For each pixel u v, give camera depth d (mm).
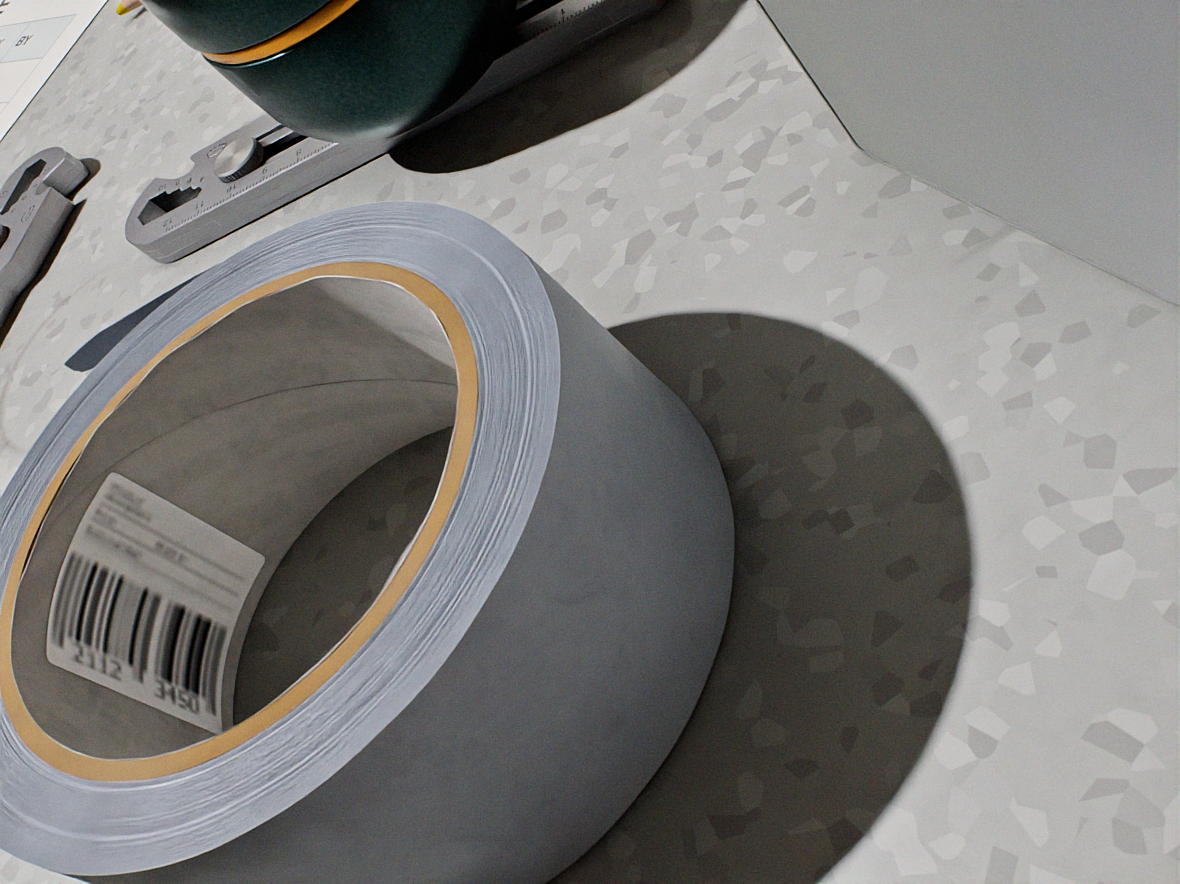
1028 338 188
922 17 161
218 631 237
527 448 162
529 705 162
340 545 242
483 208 275
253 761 158
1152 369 175
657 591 175
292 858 159
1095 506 169
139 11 440
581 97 278
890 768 165
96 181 385
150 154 375
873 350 201
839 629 179
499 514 159
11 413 336
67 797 173
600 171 261
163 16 262
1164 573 160
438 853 167
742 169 239
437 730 154
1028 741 158
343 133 280
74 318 345
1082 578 165
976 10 148
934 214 210
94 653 212
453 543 160
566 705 166
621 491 171
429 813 161
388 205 209
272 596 244
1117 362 179
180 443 228
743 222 232
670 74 266
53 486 216
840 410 199
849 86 201
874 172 222
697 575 183
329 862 162
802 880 163
